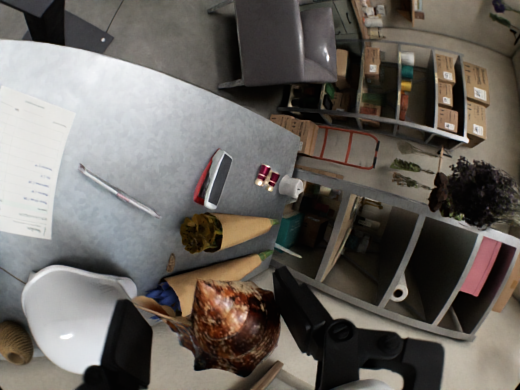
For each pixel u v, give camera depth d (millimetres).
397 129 1535
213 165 403
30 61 88
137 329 65
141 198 317
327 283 825
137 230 322
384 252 1046
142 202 320
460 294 515
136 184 302
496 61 627
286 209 1043
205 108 377
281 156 677
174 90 308
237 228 449
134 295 316
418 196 1515
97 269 258
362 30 1255
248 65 1042
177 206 389
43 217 167
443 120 1032
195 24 959
